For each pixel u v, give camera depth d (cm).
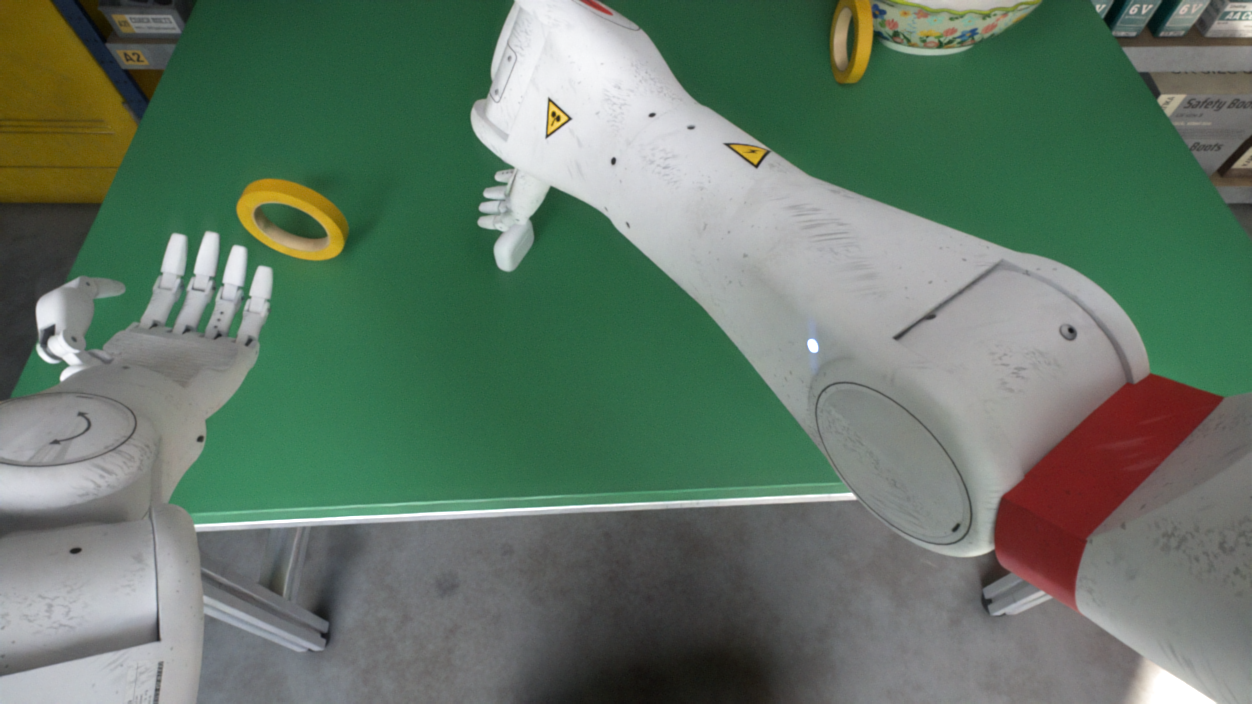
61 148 174.6
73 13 141.3
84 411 33.8
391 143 91.3
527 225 78.5
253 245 82.2
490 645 131.9
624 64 37.0
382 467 67.6
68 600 27.2
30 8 143.5
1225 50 147.6
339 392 71.9
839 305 26.4
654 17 105.7
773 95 96.3
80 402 34.3
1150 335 75.7
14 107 164.2
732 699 127.1
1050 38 102.9
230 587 101.6
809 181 31.5
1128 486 21.8
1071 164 89.3
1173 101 162.7
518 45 40.5
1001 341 24.3
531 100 39.3
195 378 44.2
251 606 105.0
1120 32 147.5
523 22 40.1
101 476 31.3
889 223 28.9
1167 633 19.3
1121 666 130.2
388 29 104.0
